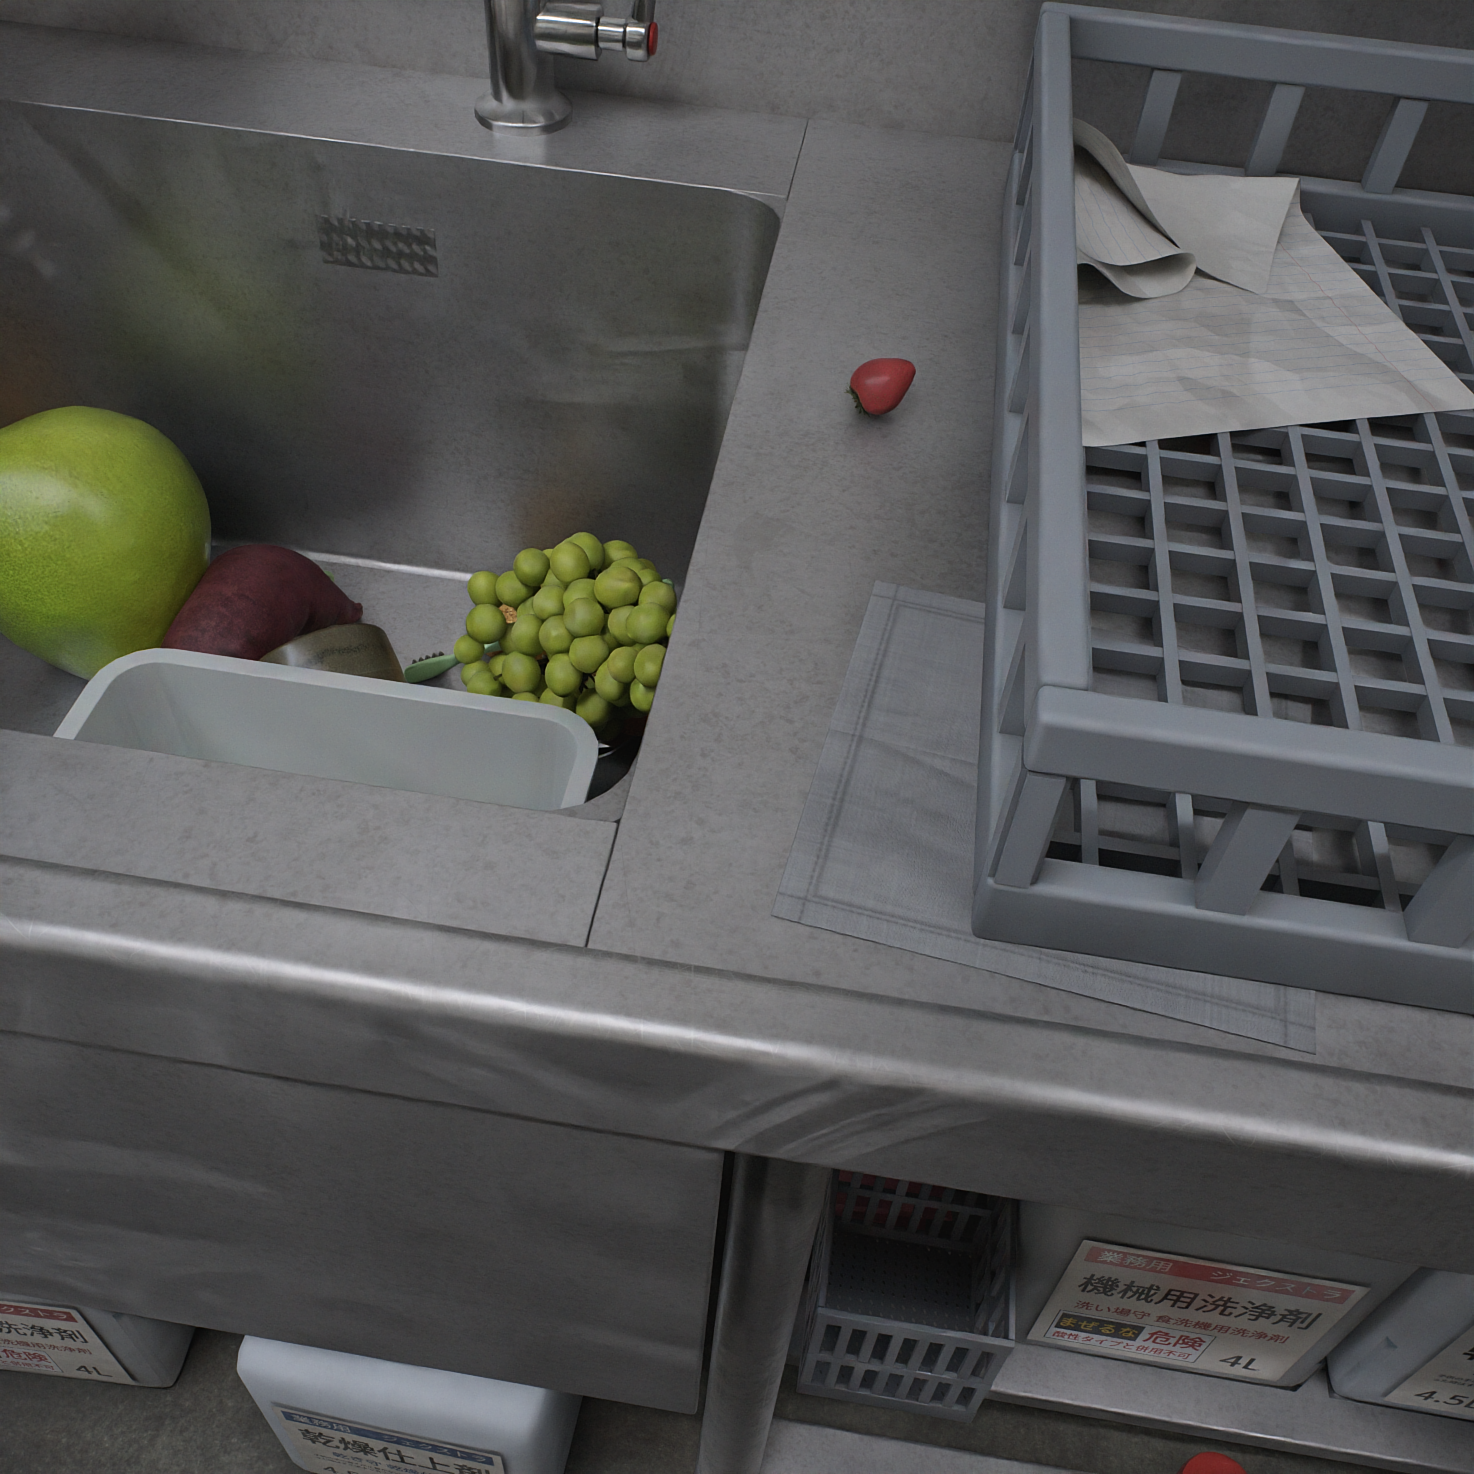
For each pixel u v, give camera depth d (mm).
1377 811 360
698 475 886
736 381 829
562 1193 462
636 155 769
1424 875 455
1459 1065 408
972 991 416
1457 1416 864
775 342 649
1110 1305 816
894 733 484
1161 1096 371
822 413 613
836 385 628
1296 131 779
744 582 534
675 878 438
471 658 814
